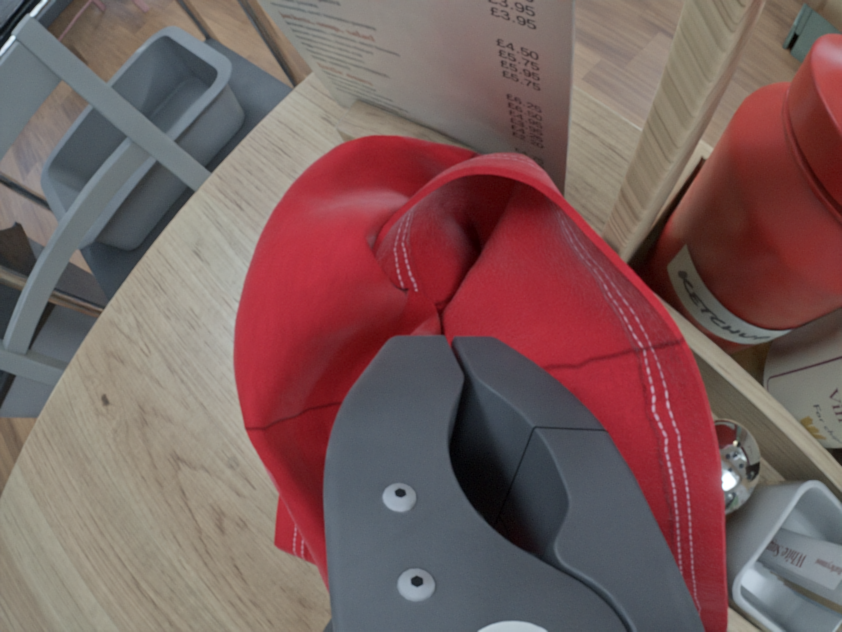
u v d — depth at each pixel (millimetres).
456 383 123
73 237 512
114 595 253
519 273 179
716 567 134
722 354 175
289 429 200
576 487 94
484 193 212
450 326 202
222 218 296
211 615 242
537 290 174
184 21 1421
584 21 1144
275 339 182
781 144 98
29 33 306
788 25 1052
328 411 214
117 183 522
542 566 79
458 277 219
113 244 785
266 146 303
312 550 180
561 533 85
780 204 101
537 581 76
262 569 244
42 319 697
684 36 56
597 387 147
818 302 110
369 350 212
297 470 190
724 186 119
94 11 1625
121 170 514
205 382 274
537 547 105
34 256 747
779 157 99
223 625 239
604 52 1113
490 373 129
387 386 119
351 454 96
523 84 158
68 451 282
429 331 196
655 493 147
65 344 789
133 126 482
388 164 224
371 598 71
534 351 165
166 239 301
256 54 1298
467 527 85
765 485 192
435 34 155
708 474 130
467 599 73
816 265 99
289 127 303
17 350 493
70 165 826
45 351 748
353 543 79
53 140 1426
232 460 261
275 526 244
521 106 174
